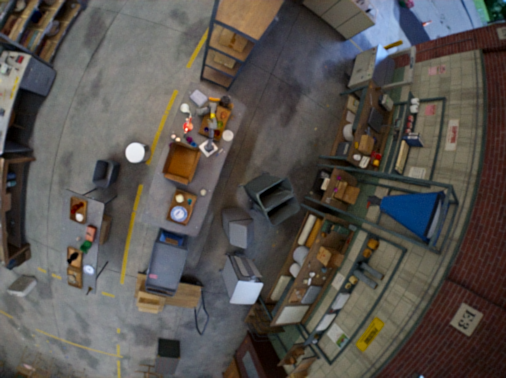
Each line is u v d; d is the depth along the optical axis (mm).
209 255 3244
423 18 4129
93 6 1596
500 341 561
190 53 2411
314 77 3164
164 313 3191
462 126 1625
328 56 3160
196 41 2385
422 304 1598
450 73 1769
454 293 1292
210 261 3275
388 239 2421
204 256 3216
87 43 1785
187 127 1870
